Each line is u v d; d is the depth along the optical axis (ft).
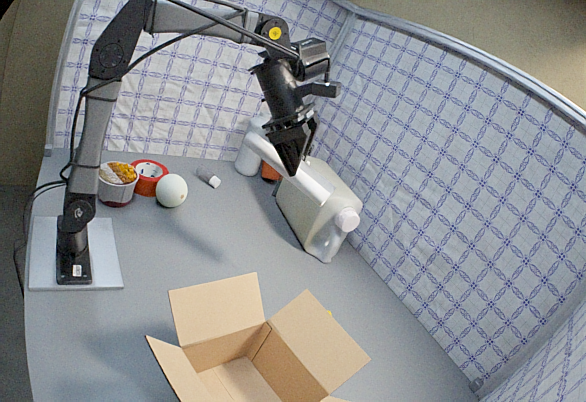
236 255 2.460
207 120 3.294
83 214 1.478
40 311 1.231
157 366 1.409
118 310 1.560
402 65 2.863
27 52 3.476
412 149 2.825
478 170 2.330
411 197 2.838
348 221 2.636
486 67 2.189
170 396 1.301
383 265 3.059
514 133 2.059
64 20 3.627
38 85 4.043
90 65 1.083
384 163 3.069
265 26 1.420
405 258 2.872
